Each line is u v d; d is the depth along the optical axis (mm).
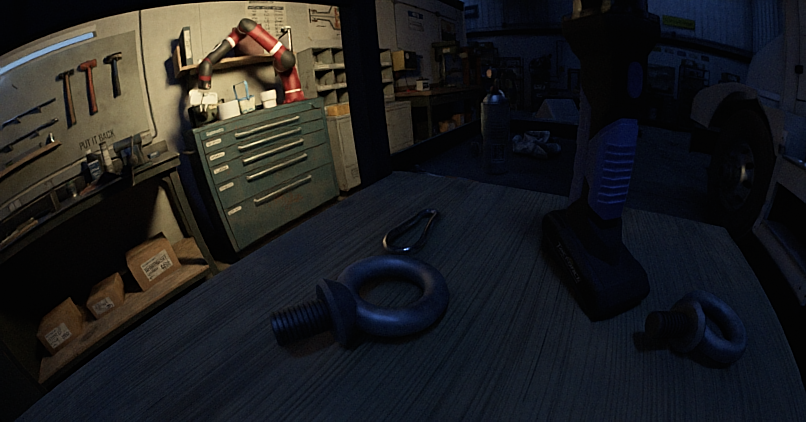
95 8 66
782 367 51
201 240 1223
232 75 1719
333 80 2338
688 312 102
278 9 1866
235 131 1423
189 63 1211
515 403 106
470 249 231
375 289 193
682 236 203
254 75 1892
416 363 135
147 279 1013
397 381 124
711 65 4440
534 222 262
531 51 7493
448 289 189
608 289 137
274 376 122
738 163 1112
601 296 137
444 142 806
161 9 1017
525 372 122
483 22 7829
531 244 229
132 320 822
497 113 554
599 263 152
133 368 97
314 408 107
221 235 1661
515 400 108
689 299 106
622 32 98
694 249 182
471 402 110
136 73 1022
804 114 466
